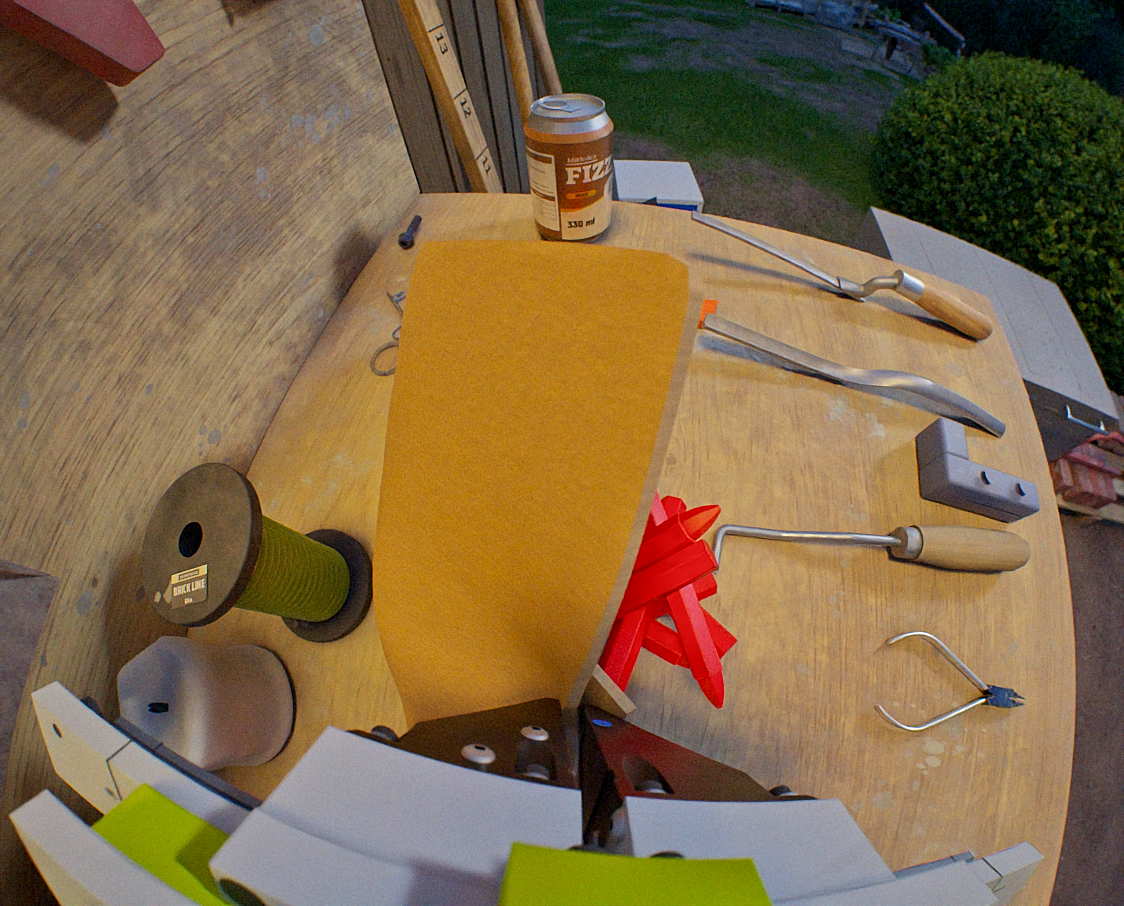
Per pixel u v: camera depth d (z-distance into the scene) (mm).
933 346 284
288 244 247
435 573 148
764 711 187
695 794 61
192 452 207
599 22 3783
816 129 2224
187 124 139
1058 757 142
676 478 244
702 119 2230
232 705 148
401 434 154
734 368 276
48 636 112
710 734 184
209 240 184
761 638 203
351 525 239
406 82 405
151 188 136
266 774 174
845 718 180
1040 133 897
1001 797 142
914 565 212
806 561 219
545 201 293
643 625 173
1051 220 964
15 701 67
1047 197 962
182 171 149
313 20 180
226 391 227
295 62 186
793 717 184
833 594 210
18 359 94
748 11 4714
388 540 168
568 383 81
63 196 93
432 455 134
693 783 66
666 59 2914
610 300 69
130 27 69
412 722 160
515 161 831
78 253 110
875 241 843
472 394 110
